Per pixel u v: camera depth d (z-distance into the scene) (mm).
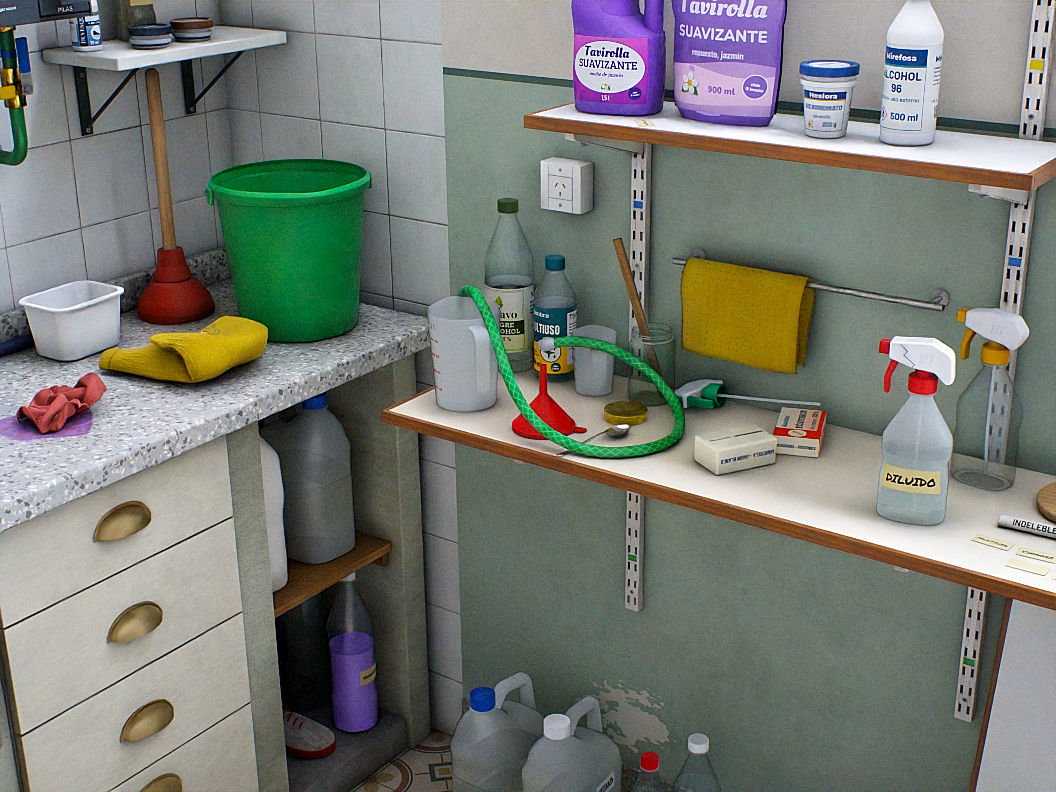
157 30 2345
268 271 2374
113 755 2177
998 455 2030
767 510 1884
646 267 2269
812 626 2301
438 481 2696
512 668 2731
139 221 2609
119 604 2125
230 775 2402
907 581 2176
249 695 2400
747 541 2326
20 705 2014
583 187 2269
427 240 2532
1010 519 1820
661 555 2438
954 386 2037
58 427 2073
